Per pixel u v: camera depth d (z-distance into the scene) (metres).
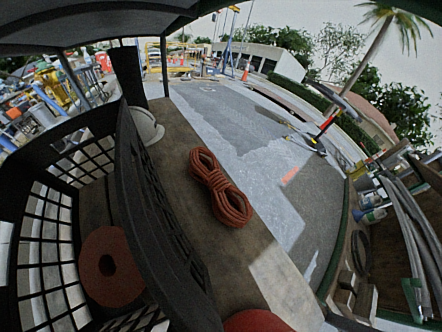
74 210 0.154
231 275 0.201
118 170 0.067
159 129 0.437
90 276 0.058
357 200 0.718
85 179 0.235
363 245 0.397
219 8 0.098
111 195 0.163
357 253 0.323
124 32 0.186
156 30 0.246
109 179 0.180
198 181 0.340
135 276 0.085
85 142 0.138
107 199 0.160
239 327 0.091
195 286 0.072
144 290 0.092
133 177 0.090
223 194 0.266
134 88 0.359
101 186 0.165
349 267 0.303
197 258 0.187
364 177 0.718
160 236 0.083
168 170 0.340
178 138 0.438
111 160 0.221
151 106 0.584
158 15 0.126
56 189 0.113
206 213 0.287
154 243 0.063
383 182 0.468
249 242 0.258
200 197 0.310
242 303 0.157
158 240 0.074
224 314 0.136
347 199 0.736
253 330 0.078
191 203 0.294
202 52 1.855
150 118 0.359
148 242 0.056
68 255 0.100
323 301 0.219
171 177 0.328
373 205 0.512
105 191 0.165
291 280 0.197
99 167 0.204
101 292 0.053
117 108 0.150
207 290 0.091
